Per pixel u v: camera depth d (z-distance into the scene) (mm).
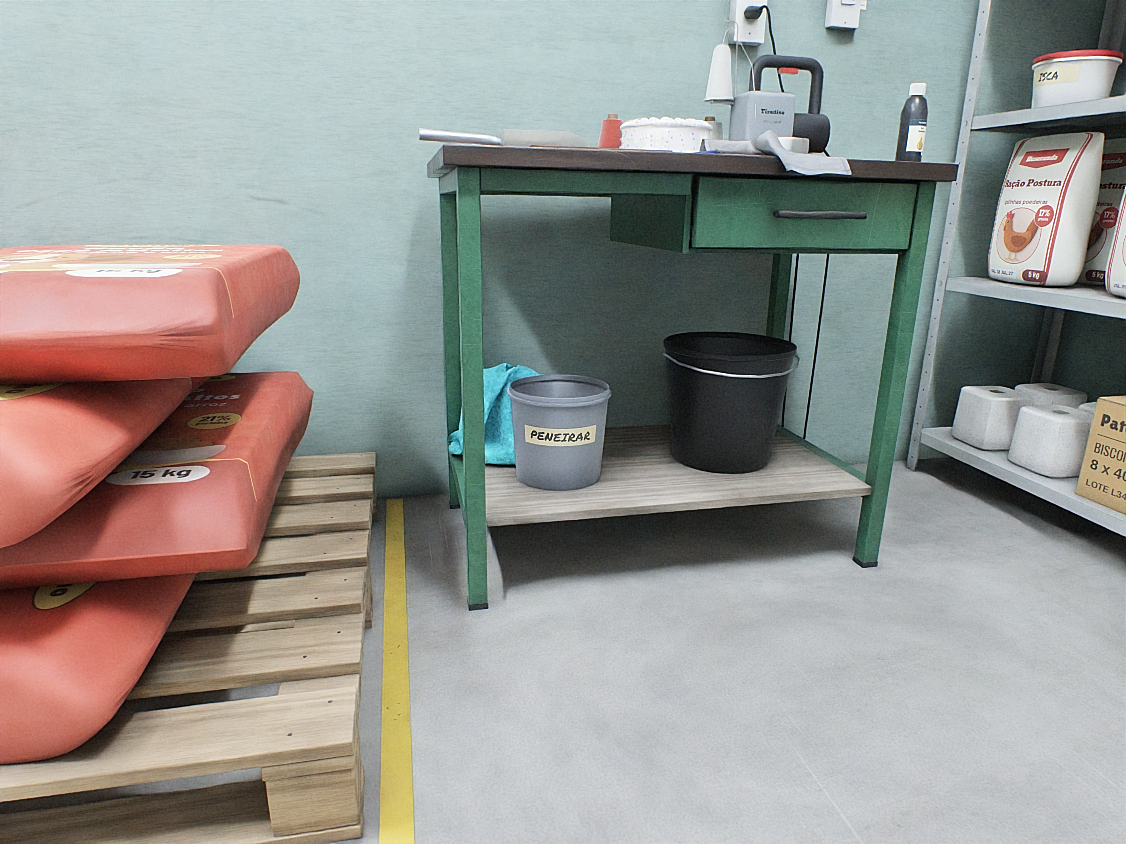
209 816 836
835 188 1236
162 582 941
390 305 1681
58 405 754
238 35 1456
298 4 1464
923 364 1989
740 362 1403
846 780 932
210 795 867
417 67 1548
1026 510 1794
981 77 1847
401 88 1553
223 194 1535
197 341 769
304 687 910
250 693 1079
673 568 1480
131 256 1020
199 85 1466
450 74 1566
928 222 1293
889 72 1788
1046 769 952
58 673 728
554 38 1592
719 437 1473
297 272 1403
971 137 1890
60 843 794
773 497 1399
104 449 750
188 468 904
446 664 1158
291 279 1356
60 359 746
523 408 1369
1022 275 1719
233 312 892
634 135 1421
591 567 1478
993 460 1793
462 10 1535
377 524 1659
